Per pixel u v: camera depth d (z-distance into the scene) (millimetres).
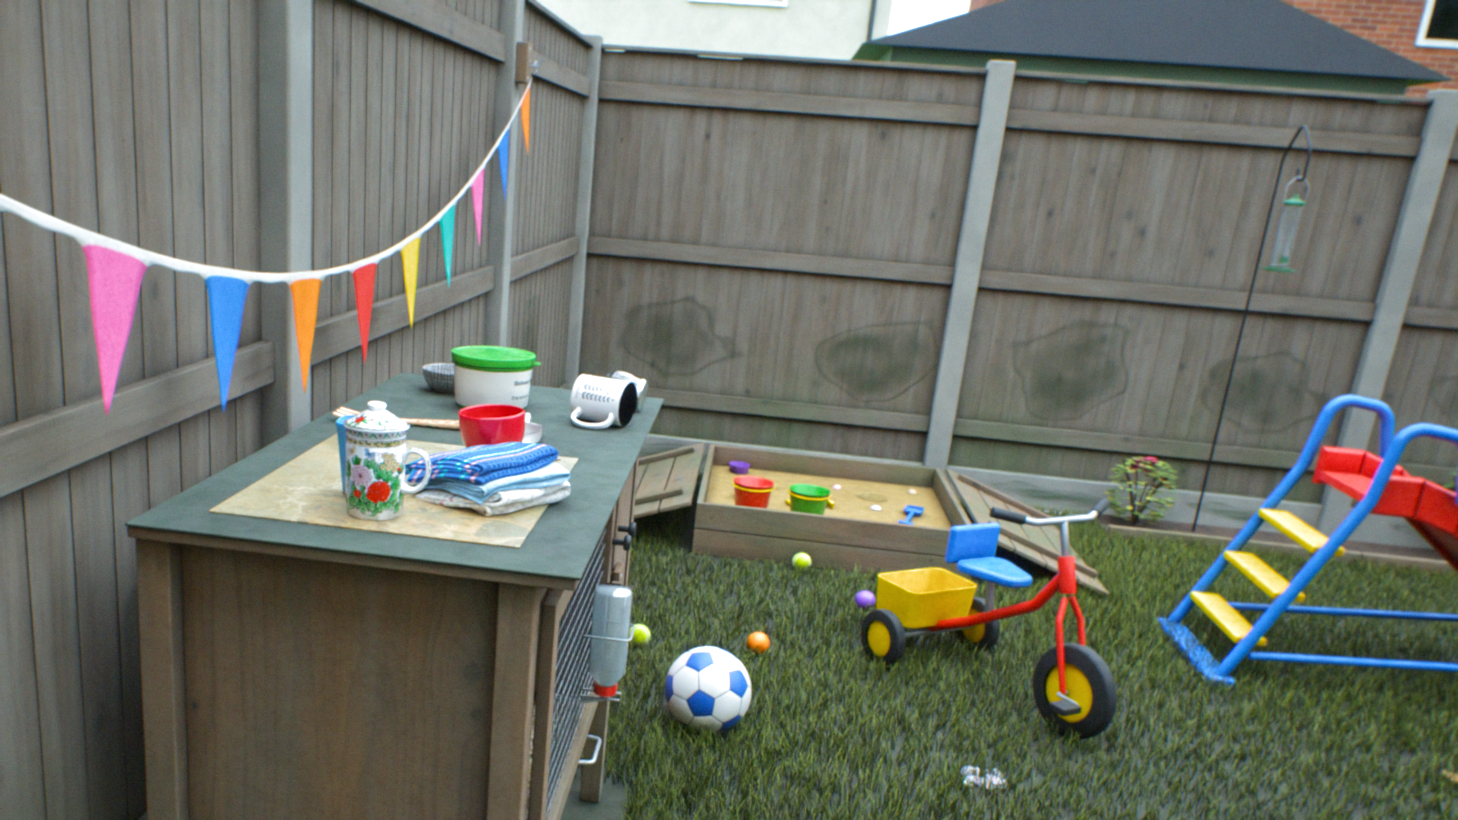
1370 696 3527
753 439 5576
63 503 1509
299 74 1963
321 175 2248
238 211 1911
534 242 4428
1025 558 4563
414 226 2887
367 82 2438
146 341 1667
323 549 1413
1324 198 4930
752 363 5474
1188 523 5296
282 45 1914
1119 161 5004
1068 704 3055
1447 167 4832
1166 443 5286
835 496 4987
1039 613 3990
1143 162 4991
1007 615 3334
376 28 2457
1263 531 5260
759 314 5405
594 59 5142
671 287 5428
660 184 5301
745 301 5396
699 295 5419
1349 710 3397
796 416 5492
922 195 5155
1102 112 4959
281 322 2049
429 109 2900
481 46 3233
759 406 5504
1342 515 5239
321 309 2329
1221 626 3702
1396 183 4876
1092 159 5016
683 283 5414
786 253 5310
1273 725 3364
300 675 1527
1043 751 3058
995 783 2881
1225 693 3464
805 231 5270
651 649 3496
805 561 4319
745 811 2652
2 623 1408
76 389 1507
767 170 5219
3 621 1410
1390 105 4798
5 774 1449
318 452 1821
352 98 2363
